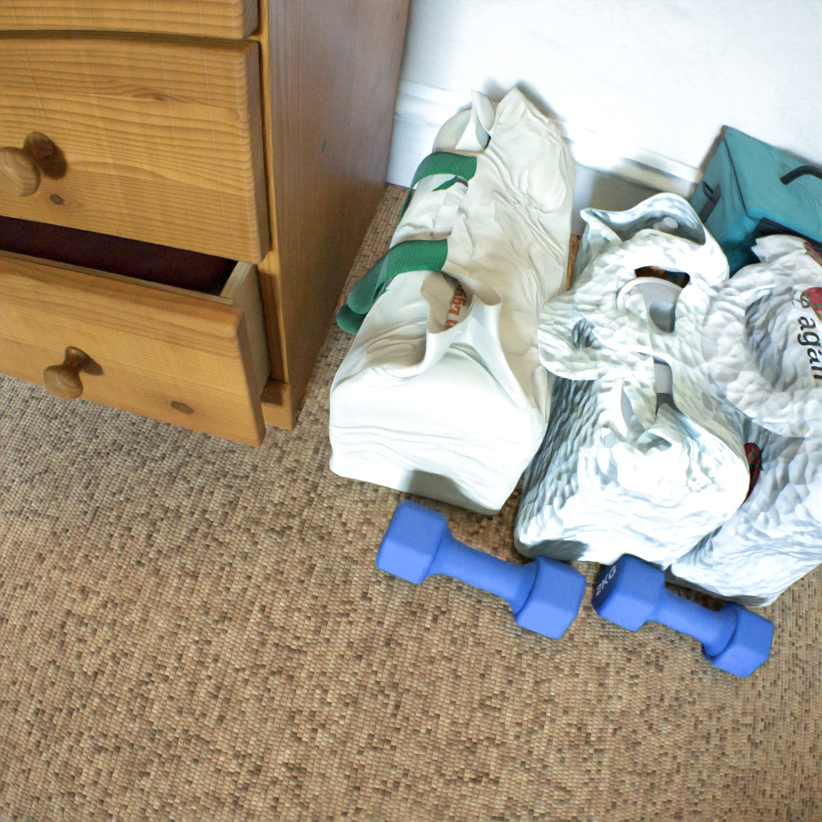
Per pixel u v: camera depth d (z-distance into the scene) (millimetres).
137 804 399
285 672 486
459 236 524
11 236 474
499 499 560
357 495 586
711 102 632
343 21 373
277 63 284
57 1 223
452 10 618
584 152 737
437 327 443
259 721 459
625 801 459
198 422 494
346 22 381
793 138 632
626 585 507
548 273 563
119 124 293
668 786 469
